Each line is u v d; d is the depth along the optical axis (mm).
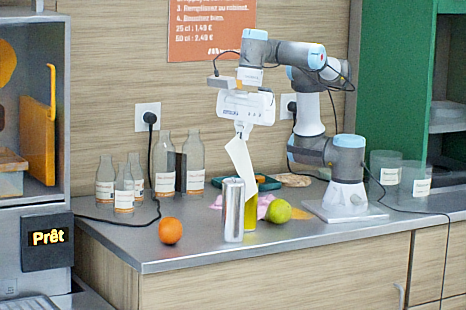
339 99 3233
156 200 2783
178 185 2909
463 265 2891
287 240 2507
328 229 2607
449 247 2841
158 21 2834
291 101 3125
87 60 2747
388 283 2744
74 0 2687
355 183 2711
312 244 2549
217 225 2609
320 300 2626
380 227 2659
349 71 2624
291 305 2578
